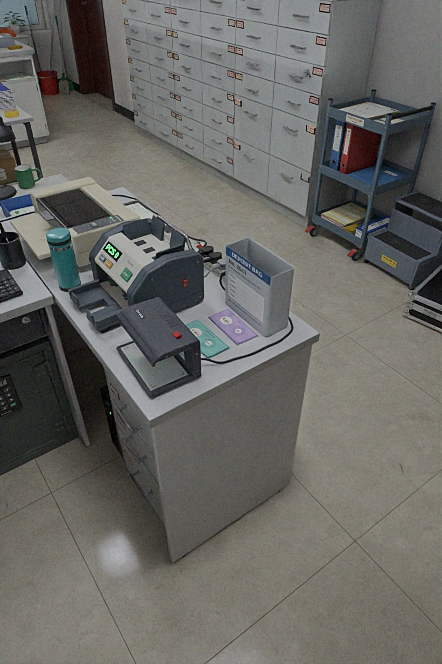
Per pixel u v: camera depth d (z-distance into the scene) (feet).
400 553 5.394
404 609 4.944
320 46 8.961
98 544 5.463
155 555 5.370
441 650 4.657
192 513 4.913
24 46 14.269
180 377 3.911
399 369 7.671
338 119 9.184
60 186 5.851
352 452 6.445
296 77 9.591
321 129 9.896
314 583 5.143
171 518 4.708
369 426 6.785
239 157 12.257
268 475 5.520
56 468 6.235
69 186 5.852
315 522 5.678
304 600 5.011
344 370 7.650
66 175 13.702
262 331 4.379
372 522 5.679
